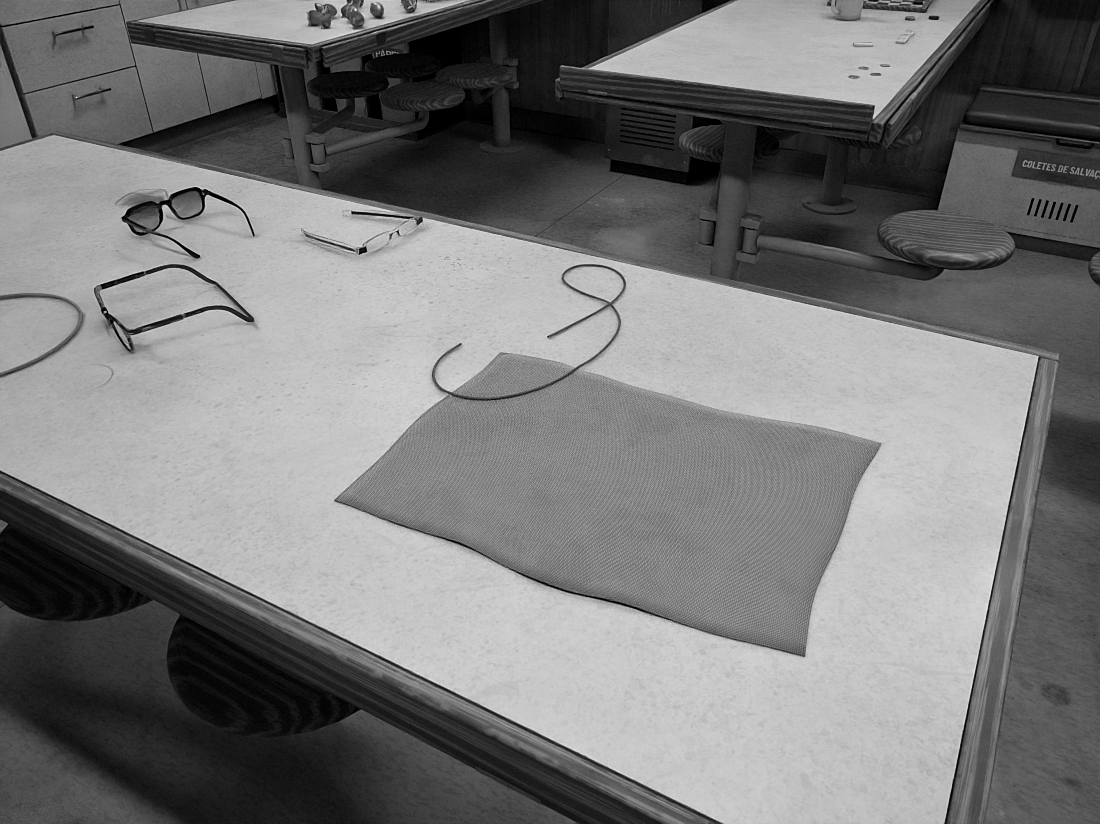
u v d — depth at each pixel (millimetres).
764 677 628
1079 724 1463
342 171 3766
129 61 3694
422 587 703
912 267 2126
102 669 1569
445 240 1277
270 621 629
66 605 1101
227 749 1433
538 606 685
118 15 3597
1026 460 836
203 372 977
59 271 1197
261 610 637
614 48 3442
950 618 672
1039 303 2718
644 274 1179
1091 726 1460
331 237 1289
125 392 944
